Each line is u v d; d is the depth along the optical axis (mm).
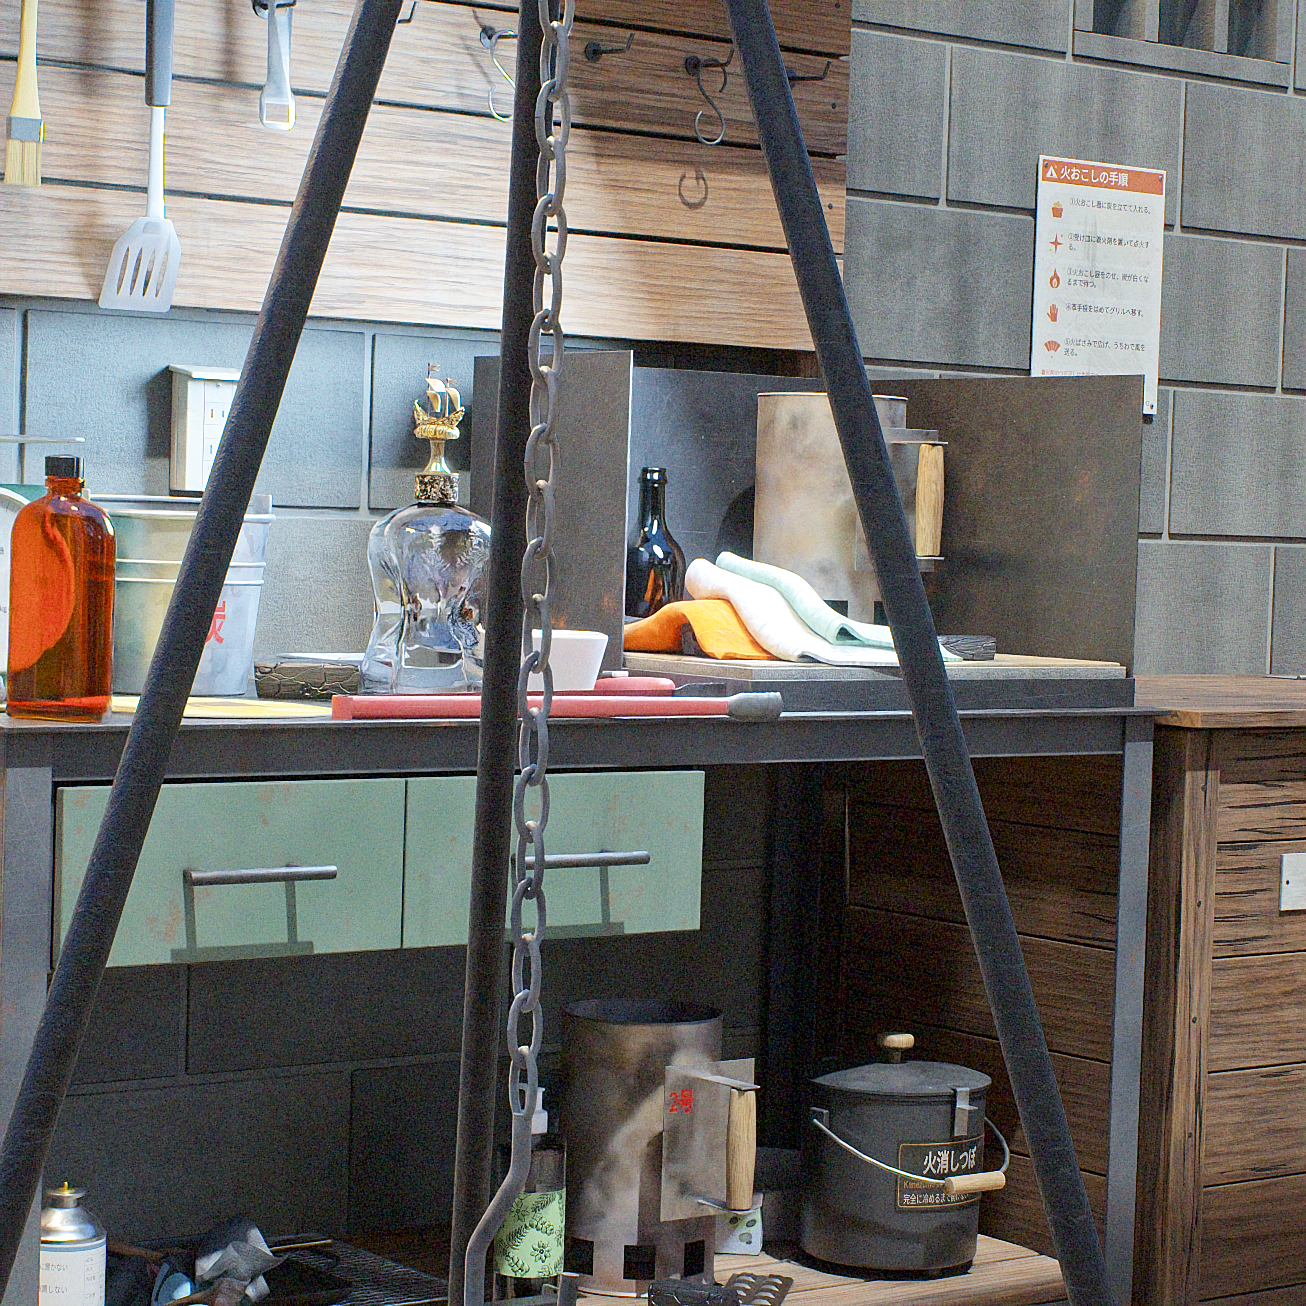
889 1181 3294
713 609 3178
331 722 2739
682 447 3589
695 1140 3175
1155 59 4109
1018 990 938
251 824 2711
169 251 3173
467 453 3518
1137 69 4098
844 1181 3310
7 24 3086
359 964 3470
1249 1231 3467
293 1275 3158
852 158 3820
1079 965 3496
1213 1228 3433
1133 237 4092
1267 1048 3468
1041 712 3232
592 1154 3208
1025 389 3485
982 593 3538
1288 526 4303
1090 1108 3483
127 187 3256
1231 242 4209
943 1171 3303
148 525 2990
